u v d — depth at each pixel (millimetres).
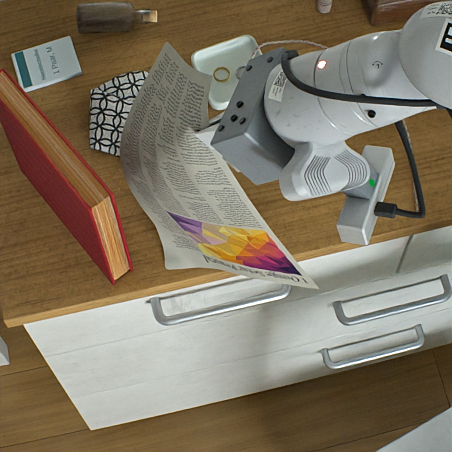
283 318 1446
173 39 1305
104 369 1467
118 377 1520
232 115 826
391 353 1639
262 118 815
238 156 831
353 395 1928
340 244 1190
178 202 1045
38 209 1212
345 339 1628
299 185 782
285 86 785
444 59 657
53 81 1275
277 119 796
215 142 827
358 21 1313
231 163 843
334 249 1198
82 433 1904
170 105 968
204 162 943
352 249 1260
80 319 1255
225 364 1591
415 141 1242
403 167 1228
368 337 1652
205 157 936
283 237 1193
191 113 908
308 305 1420
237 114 827
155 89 1036
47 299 1166
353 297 1437
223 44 1281
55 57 1287
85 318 1256
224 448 1891
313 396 1929
